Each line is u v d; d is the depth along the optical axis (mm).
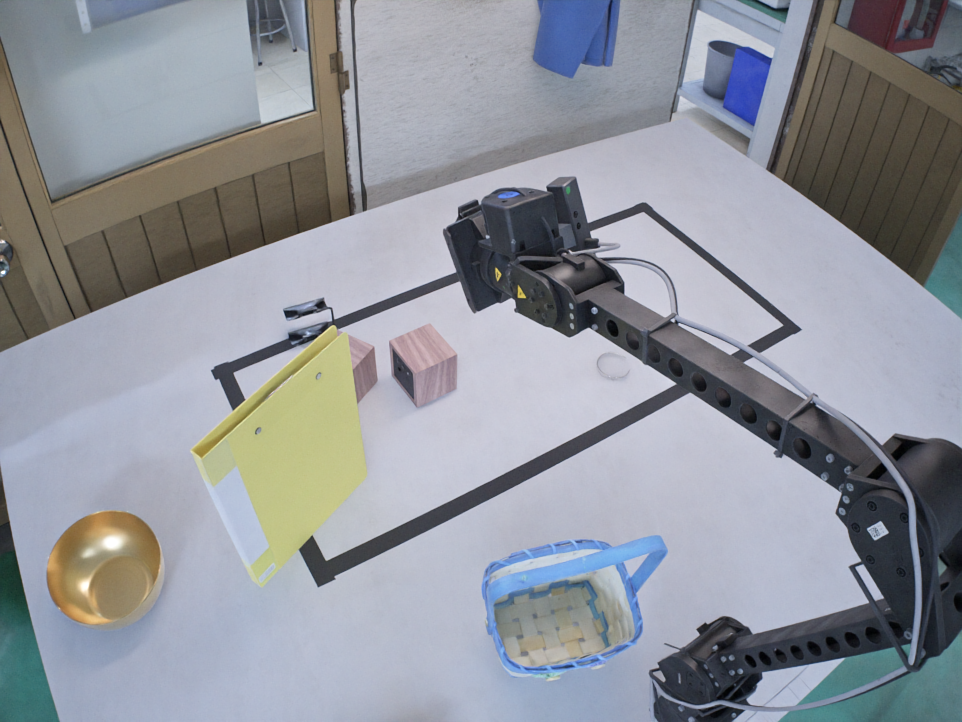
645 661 892
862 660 1655
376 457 1101
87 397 1143
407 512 1036
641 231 1540
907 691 1582
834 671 1637
